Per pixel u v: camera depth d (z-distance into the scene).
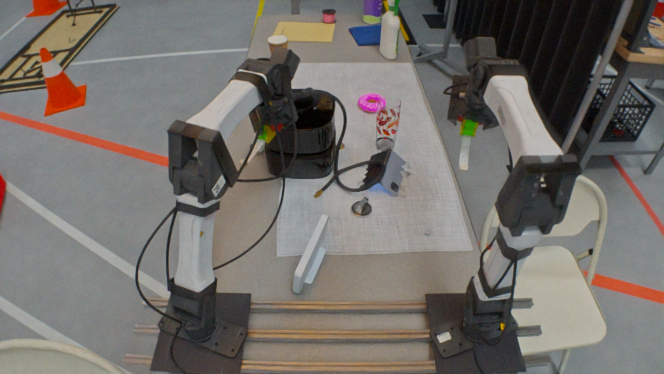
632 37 1.626
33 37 3.787
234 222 1.122
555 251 1.391
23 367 0.862
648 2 1.490
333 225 1.110
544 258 1.373
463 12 3.349
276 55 0.852
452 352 0.818
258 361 0.827
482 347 0.833
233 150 1.339
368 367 0.820
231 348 0.831
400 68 1.715
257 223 1.119
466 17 3.248
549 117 2.235
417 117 1.461
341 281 0.987
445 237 1.076
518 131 0.595
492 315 0.802
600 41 1.716
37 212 2.140
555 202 0.572
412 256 1.037
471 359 0.816
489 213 1.198
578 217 1.244
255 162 1.296
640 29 1.571
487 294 0.727
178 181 0.688
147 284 1.823
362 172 1.246
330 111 1.177
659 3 1.543
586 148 2.156
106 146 2.544
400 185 1.210
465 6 3.305
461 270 1.004
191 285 0.753
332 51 1.831
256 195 1.194
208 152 0.643
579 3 1.780
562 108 2.042
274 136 1.138
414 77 1.662
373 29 1.970
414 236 1.081
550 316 1.218
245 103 0.738
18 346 0.796
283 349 0.867
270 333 0.875
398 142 1.359
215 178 0.675
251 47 1.873
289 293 0.965
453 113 0.888
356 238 1.078
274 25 2.050
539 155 0.557
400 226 1.105
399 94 1.568
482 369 0.799
